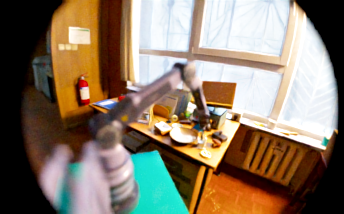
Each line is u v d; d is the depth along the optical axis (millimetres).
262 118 1442
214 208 1234
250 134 1593
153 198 581
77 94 2153
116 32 2143
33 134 1862
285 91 1261
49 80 2943
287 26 1094
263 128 1328
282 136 1227
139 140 1782
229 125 1316
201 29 1526
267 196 1375
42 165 1379
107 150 417
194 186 959
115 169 439
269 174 1433
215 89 1264
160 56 1954
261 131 1325
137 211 516
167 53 1872
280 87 1277
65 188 546
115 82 2479
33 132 1908
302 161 1337
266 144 1386
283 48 1161
